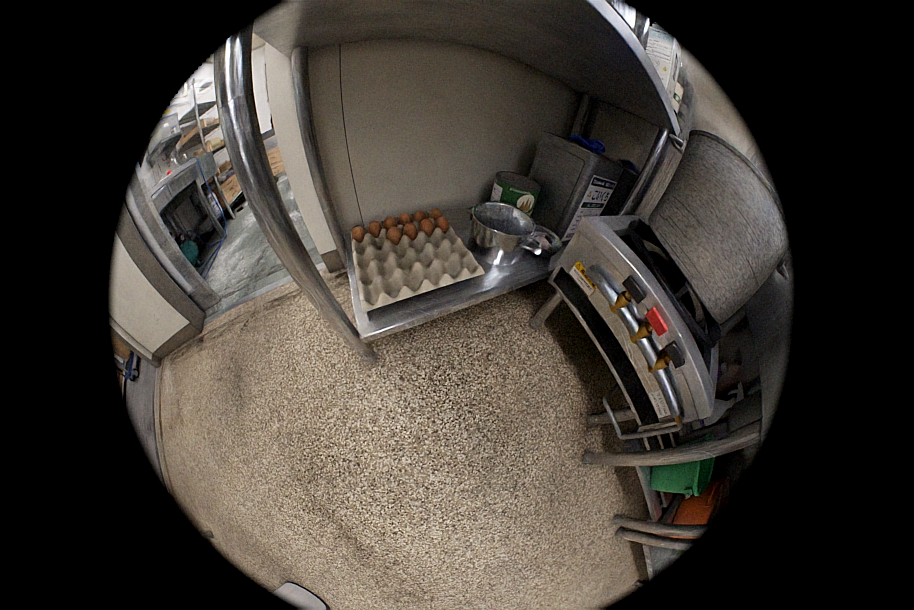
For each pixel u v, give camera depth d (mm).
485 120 454
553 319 645
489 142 530
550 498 306
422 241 519
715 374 114
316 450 342
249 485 180
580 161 376
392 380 492
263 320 531
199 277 377
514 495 324
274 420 354
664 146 236
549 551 180
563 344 591
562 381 517
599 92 262
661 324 189
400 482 335
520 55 219
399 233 502
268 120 1113
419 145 464
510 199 528
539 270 535
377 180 503
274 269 676
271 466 263
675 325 173
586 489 304
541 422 446
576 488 313
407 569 153
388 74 247
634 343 242
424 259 503
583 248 328
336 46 116
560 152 417
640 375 249
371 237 506
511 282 498
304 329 541
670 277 302
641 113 212
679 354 156
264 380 414
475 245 518
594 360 559
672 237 194
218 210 770
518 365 544
